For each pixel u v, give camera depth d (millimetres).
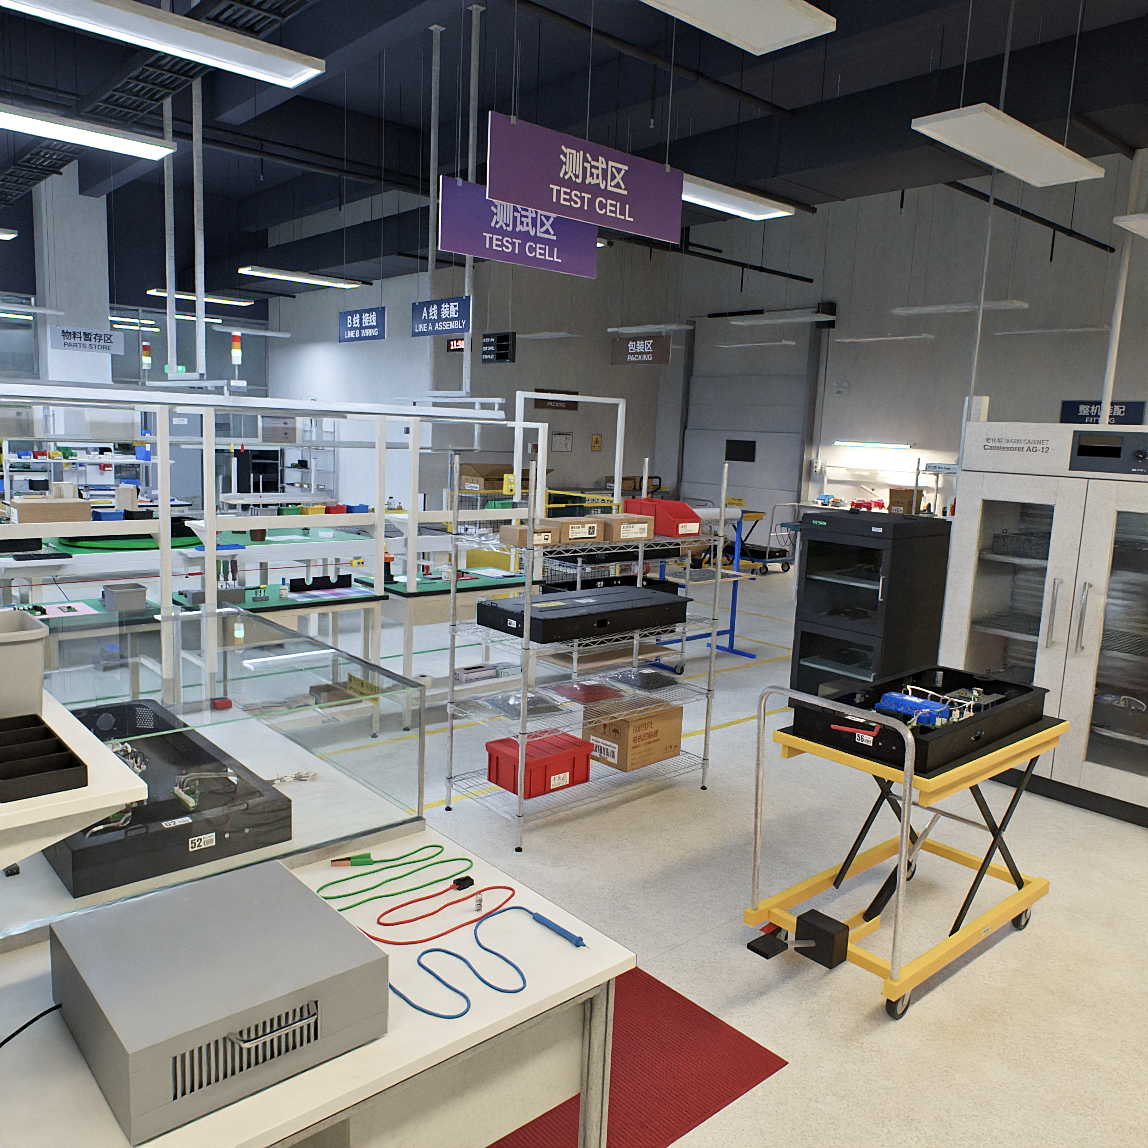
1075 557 4480
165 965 1395
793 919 3103
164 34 3571
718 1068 2598
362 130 11506
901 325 12814
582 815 4267
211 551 4413
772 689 2950
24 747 1142
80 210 14356
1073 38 5333
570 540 3986
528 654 3749
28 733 1196
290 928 1510
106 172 13250
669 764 4969
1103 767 4450
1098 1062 2701
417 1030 1490
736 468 14934
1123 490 4306
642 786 4322
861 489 13435
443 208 3972
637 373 15850
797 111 6707
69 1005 1429
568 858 3836
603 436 15541
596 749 4531
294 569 10739
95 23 3496
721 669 7021
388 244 10889
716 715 5869
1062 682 4565
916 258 12590
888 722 2655
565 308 14631
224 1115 1292
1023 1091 2566
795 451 14085
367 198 14219
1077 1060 2706
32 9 3373
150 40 3635
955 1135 2392
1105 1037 2818
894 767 2787
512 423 5846
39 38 9188
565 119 10057
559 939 1773
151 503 9649
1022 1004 2966
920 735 2776
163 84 5612
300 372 16258
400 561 11695
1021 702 3184
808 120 6646
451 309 7972
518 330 14097
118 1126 1264
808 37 2980
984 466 4797
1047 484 4553
